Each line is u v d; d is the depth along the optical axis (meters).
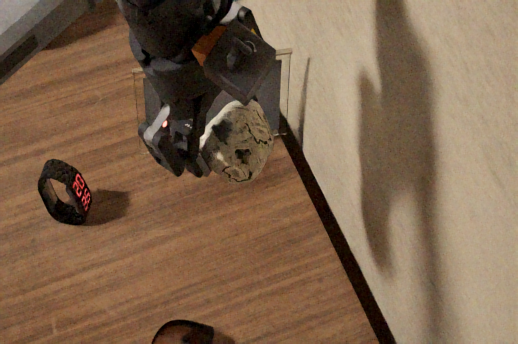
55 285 1.235
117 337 1.201
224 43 0.896
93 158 1.334
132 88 1.396
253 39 0.897
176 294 1.232
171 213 1.292
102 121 1.366
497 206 0.924
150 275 1.245
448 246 1.038
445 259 1.052
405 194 1.104
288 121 1.404
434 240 1.065
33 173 1.320
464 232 0.997
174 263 1.254
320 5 1.194
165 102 0.983
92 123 1.364
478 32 0.880
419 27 0.978
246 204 1.301
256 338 1.203
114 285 1.237
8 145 1.342
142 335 1.202
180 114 0.989
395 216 1.144
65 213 1.285
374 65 1.096
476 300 1.010
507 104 0.865
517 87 0.844
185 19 0.904
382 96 1.096
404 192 1.105
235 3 1.013
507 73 0.853
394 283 1.196
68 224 1.280
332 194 1.315
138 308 1.221
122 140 1.350
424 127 1.021
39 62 1.417
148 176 1.321
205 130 1.073
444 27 0.933
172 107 0.981
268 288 1.238
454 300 1.057
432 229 1.063
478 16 0.873
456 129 0.960
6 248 1.261
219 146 1.054
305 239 1.275
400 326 1.212
